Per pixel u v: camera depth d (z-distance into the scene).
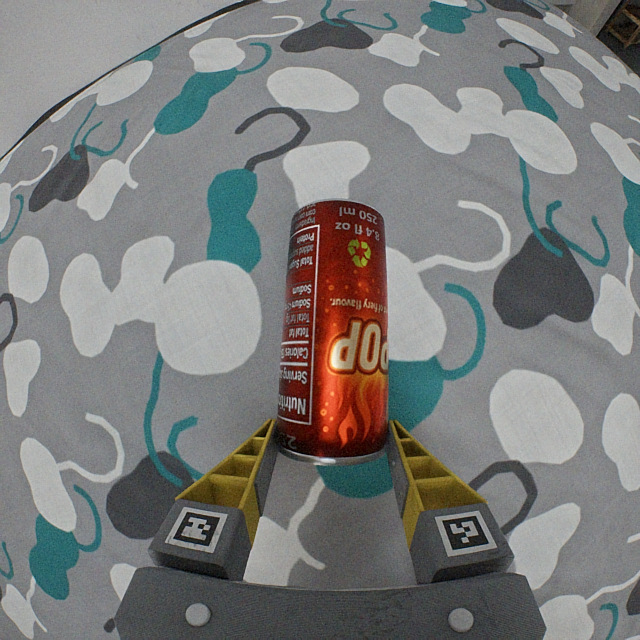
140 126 0.226
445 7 0.254
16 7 0.135
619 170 0.196
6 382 0.180
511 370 0.167
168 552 0.060
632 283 0.174
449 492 0.095
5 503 0.156
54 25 0.172
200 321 0.183
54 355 0.183
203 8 0.256
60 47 0.196
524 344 0.170
